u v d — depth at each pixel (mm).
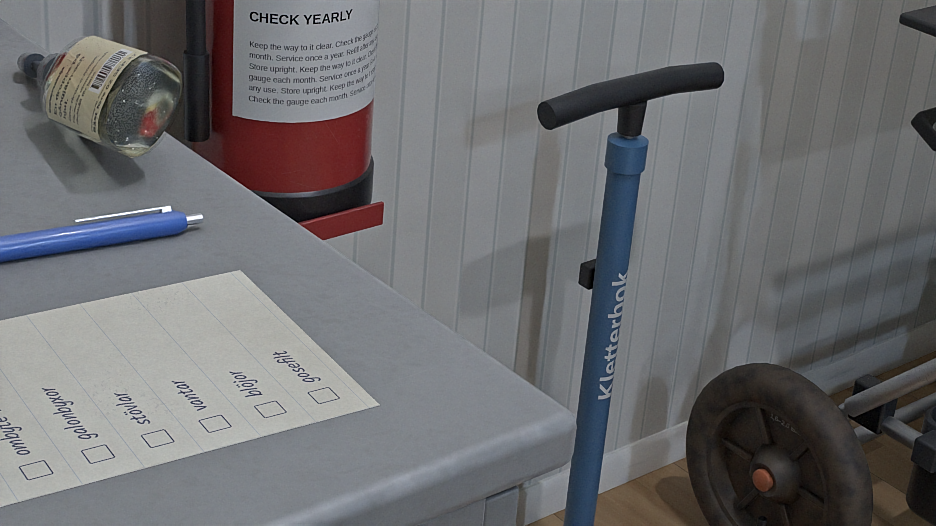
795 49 1911
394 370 574
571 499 1788
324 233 1324
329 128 1297
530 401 563
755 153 1942
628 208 1628
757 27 1852
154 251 639
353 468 520
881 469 2101
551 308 1823
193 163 714
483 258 1722
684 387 2042
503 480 546
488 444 539
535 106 1680
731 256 1994
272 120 1280
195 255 639
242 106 1279
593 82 1720
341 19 1261
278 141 1288
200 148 1326
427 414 551
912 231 2230
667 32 1761
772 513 1871
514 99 1658
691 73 1616
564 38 1667
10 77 785
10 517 485
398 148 1586
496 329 1779
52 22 1303
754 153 1941
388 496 514
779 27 1877
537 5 1626
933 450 1733
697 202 1911
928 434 1755
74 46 719
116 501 496
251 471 515
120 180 694
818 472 1800
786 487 1821
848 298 2197
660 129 1817
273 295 615
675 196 1881
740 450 1879
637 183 1622
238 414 542
